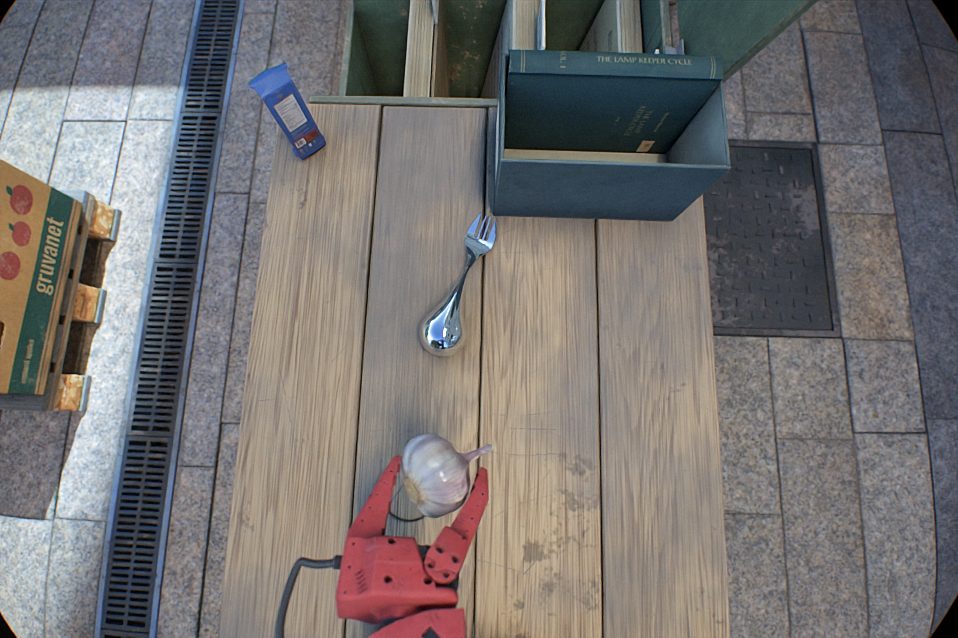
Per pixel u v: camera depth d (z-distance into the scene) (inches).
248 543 16.99
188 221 51.34
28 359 40.10
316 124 20.30
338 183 19.75
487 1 27.71
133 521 45.24
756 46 17.03
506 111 17.28
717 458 17.55
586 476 17.44
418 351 18.37
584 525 17.11
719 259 50.33
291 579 9.51
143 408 47.39
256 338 18.48
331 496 17.32
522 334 18.49
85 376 47.17
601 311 18.66
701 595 16.62
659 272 18.97
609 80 15.44
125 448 46.58
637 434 17.74
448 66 33.31
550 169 15.42
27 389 40.06
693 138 17.38
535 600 16.61
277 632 9.04
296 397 18.03
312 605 16.58
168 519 45.27
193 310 49.33
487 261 19.07
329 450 17.64
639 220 19.41
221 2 56.92
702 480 17.40
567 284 18.88
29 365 40.22
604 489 17.36
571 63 15.08
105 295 49.41
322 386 18.11
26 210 39.36
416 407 17.95
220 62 55.26
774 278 50.02
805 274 49.99
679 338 18.45
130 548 44.74
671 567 16.81
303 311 18.69
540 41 23.12
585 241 19.23
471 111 20.40
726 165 14.97
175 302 50.27
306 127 18.27
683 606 16.55
